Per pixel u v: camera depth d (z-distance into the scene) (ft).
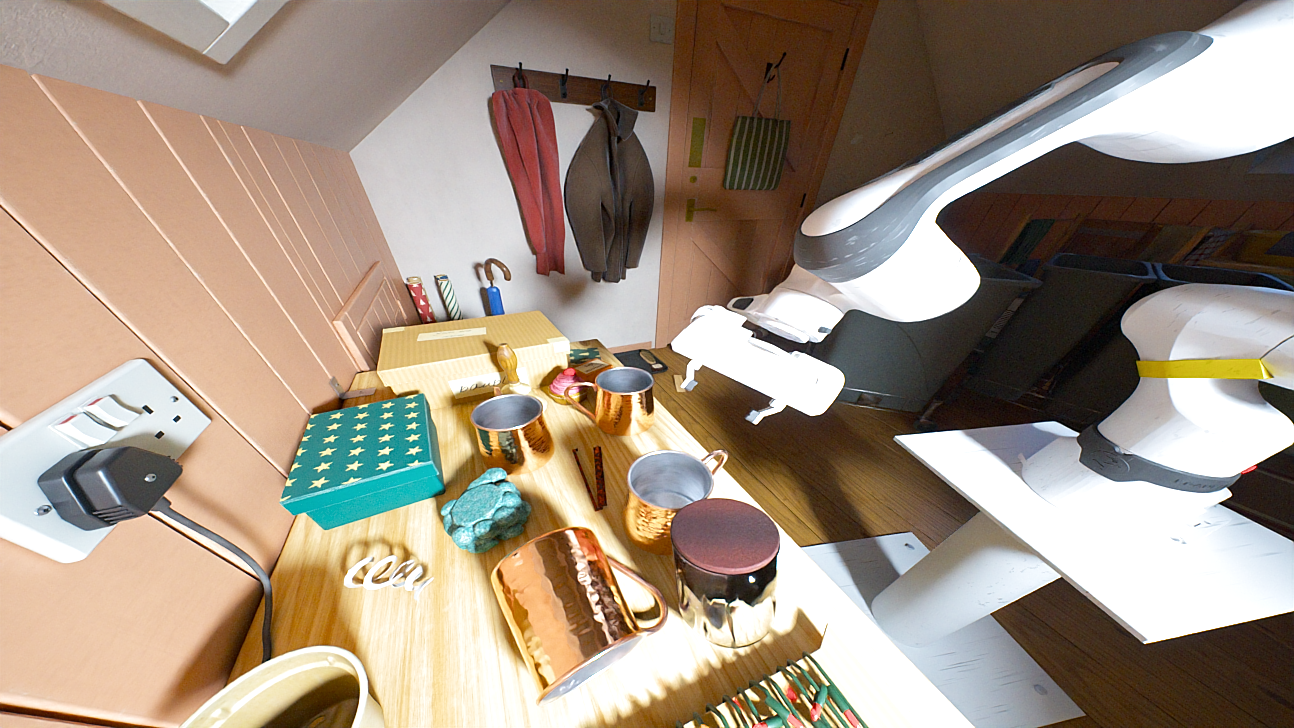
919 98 6.450
